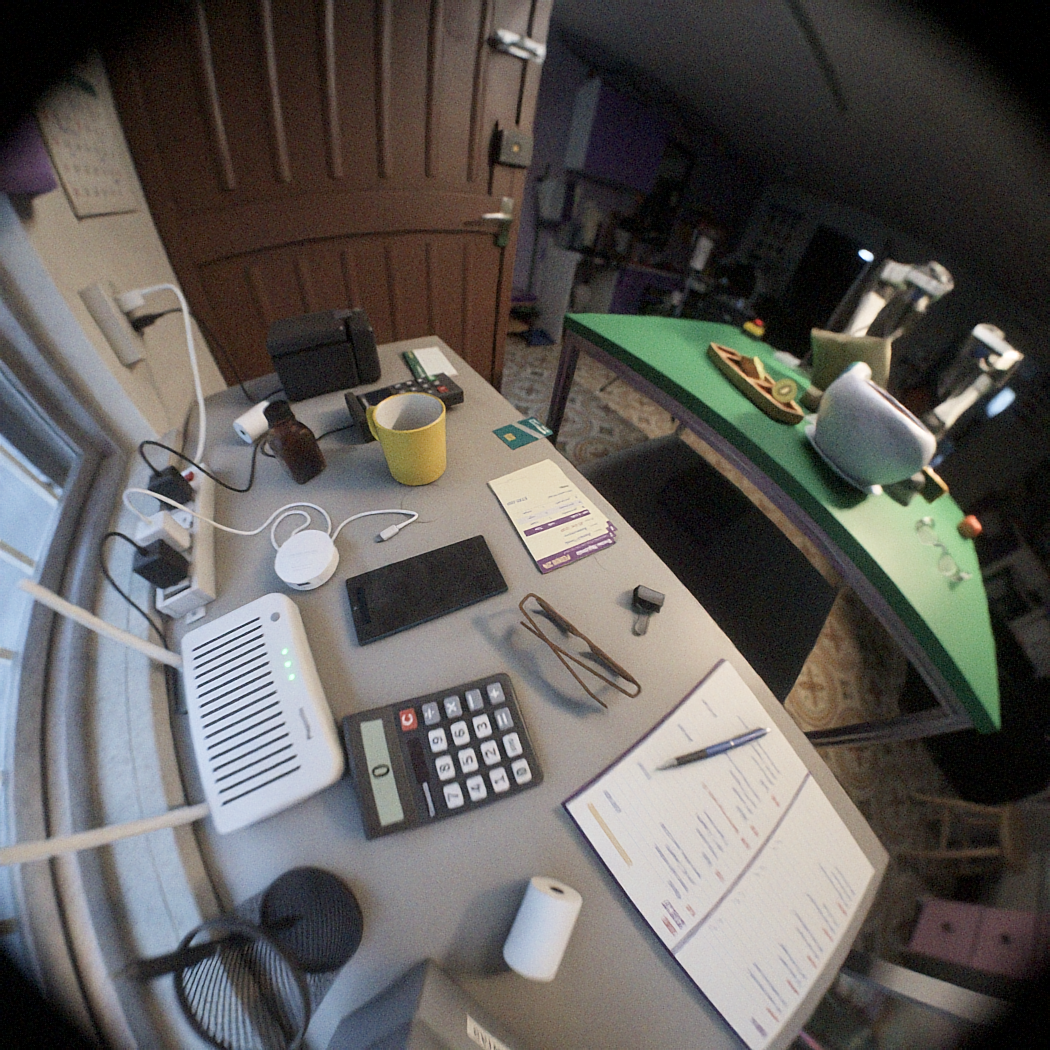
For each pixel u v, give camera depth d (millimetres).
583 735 245
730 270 3103
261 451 366
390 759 199
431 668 258
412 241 698
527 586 319
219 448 358
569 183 1563
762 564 1146
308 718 190
